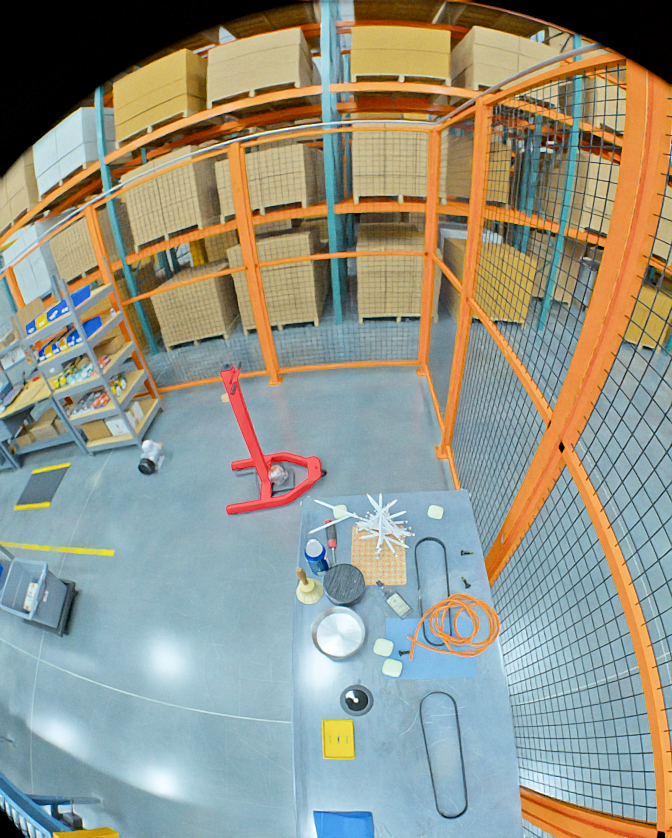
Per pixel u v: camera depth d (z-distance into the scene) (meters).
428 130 1.408
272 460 2.305
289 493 2.238
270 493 2.246
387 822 0.564
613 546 0.662
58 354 1.695
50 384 2.070
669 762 0.338
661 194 0.284
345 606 0.937
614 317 0.552
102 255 1.719
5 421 1.997
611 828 0.386
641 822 0.316
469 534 1.102
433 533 1.106
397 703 0.779
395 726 0.739
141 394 3.060
